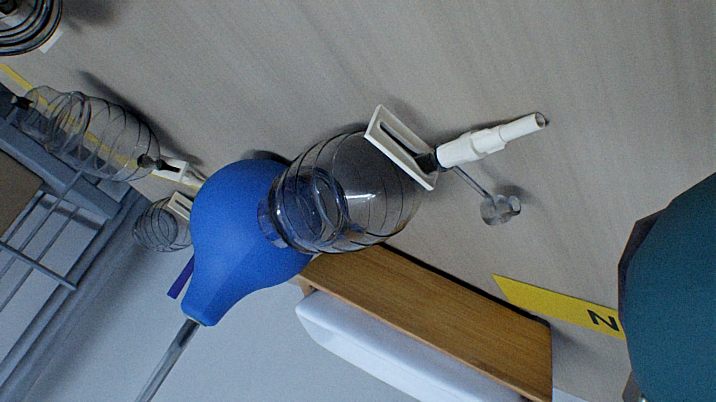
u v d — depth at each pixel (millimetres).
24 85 400
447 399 345
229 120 269
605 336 266
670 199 158
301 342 516
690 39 113
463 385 273
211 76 237
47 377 638
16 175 579
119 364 600
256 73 216
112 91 317
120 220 624
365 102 195
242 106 248
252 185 256
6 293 759
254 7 179
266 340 534
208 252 258
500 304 300
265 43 194
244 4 180
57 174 567
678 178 149
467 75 156
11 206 582
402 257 301
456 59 153
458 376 275
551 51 134
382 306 283
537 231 212
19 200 586
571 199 183
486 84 155
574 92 142
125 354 604
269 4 174
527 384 266
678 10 109
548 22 127
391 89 180
